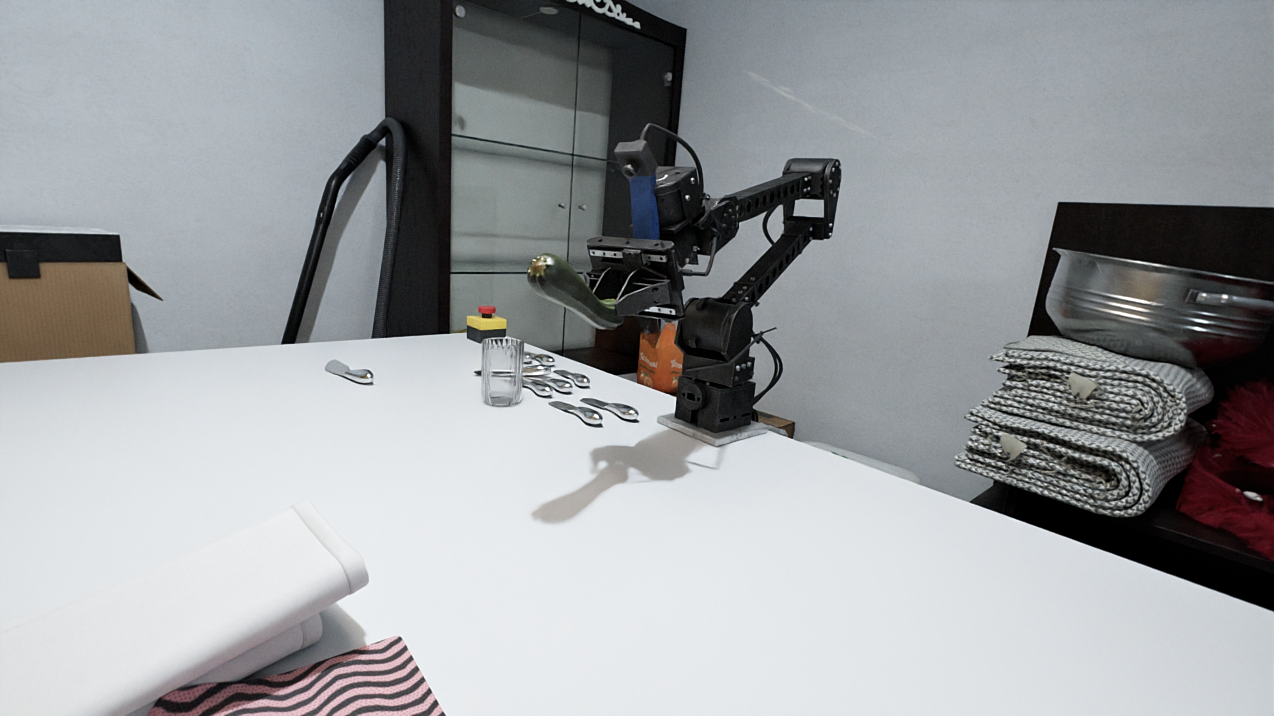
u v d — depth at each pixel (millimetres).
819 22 1916
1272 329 1254
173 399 887
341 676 395
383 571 514
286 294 1909
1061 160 1501
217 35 1639
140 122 1547
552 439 847
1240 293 1034
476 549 558
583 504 662
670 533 615
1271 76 1235
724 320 846
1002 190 1599
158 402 870
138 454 699
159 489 622
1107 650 485
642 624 472
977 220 1648
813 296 2025
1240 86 1268
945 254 1715
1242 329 1052
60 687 322
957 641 481
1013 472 1137
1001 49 1569
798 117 2000
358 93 1965
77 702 311
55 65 1406
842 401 1987
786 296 2099
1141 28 1370
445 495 658
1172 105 1346
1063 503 1106
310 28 1816
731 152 2205
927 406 1793
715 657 442
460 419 898
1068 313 1200
